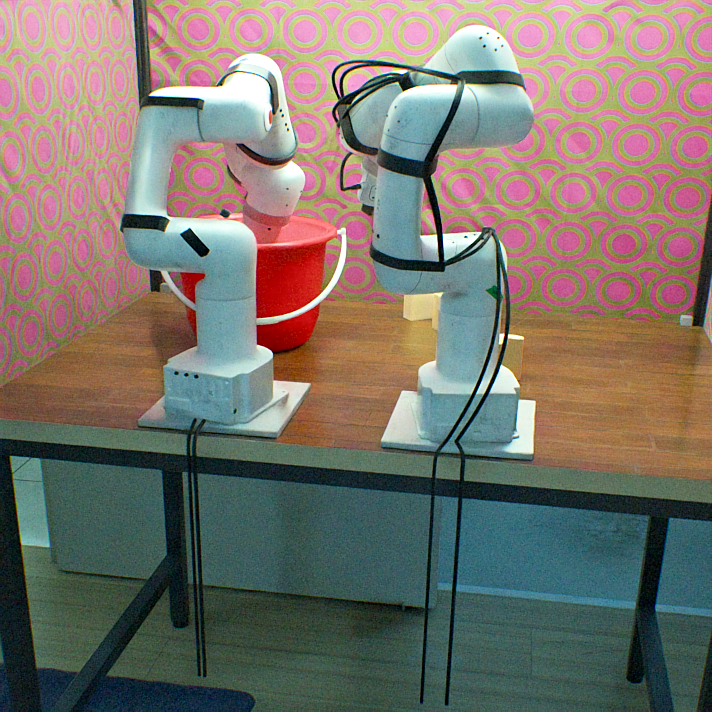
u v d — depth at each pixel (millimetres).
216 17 1766
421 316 1805
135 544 2383
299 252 1531
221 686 2041
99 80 1659
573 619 2299
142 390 1429
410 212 1114
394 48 1731
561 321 1815
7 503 1393
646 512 1212
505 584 2440
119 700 1985
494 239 1211
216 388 1271
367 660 2134
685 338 1726
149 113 1284
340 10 1724
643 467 1204
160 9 1778
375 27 1724
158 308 1850
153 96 1286
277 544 2318
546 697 2026
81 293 1663
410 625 2264
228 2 1753
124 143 1781
